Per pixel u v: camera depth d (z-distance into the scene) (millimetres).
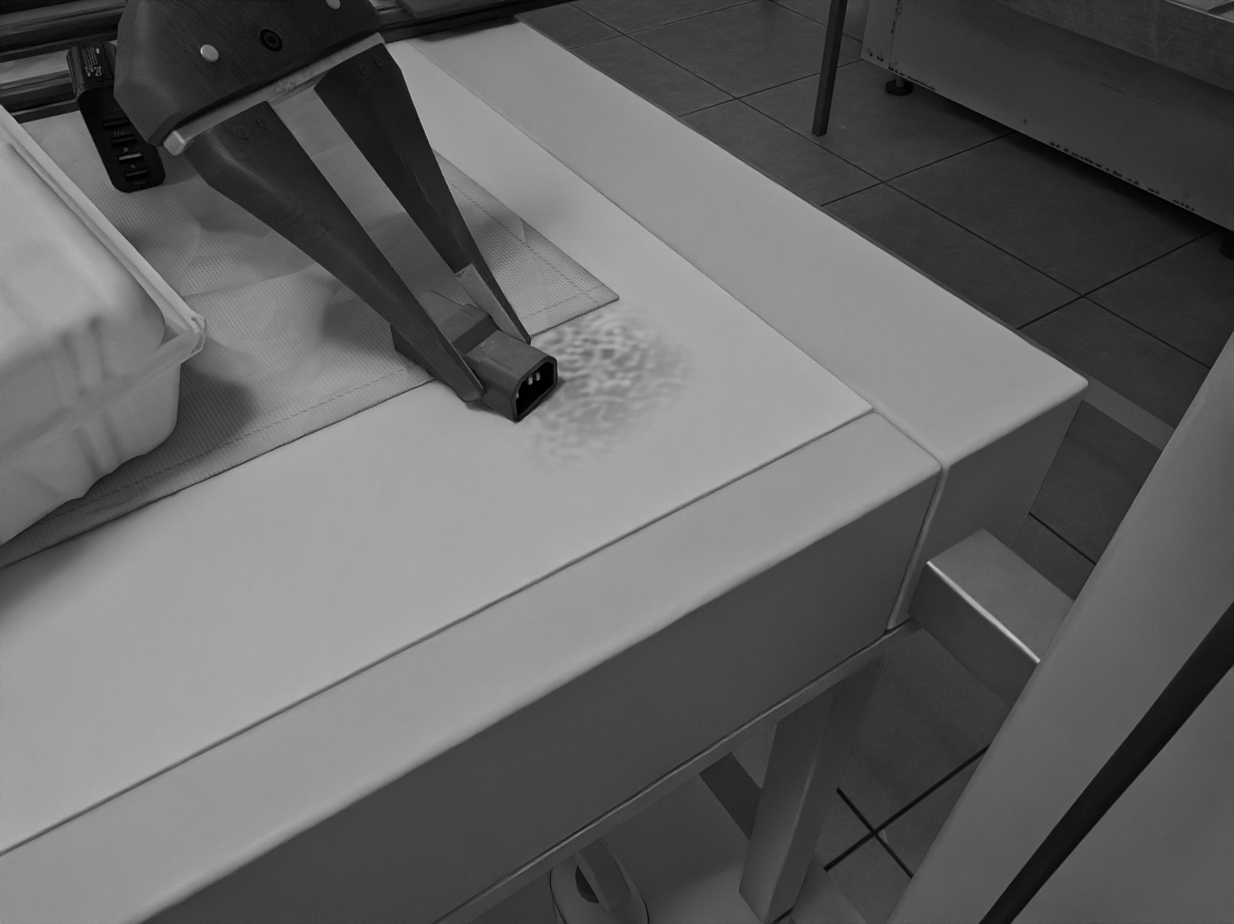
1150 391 1738
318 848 269
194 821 259
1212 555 251
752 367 398
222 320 425
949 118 2563
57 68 632
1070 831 241
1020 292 1970
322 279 447
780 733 641
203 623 307
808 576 347
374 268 340
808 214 487
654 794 396
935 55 2447
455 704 284
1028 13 1810
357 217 488
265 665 295
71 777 269
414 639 302
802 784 644
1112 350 1827
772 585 334
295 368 398
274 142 319
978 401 380
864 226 2166
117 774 269
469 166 530
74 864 251
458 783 293
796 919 1080
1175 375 1770
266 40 320
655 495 346
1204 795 287
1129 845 325
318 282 446
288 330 418
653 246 468
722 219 484
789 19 3105
